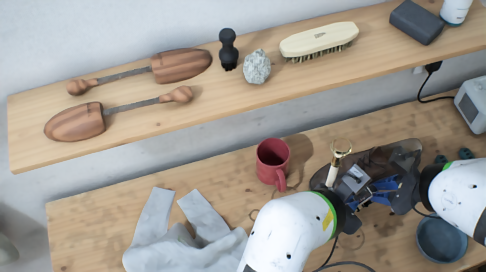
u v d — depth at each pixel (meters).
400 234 1.093
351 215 0.908
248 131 1.207
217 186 1.169
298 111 1.201
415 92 1.307
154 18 0.806
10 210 1.168
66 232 1.110
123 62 0.870
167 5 0.792
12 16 0.705
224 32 0.792
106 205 1.147
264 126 1.211
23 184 1.092
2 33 0.725
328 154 1.211
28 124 0.804
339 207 0.839
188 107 0.815
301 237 0.721
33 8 0.707
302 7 0.895
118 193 1.163
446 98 1.300
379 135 1.239
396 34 0.899
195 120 0.803
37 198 1.161
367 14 0.929
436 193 0.749
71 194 1.196
